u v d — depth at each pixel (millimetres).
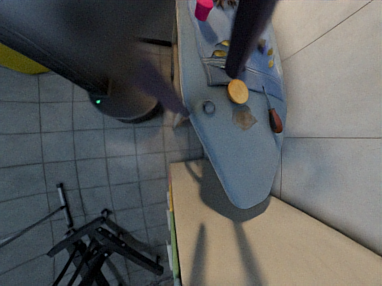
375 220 151
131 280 825
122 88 628
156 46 928
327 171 198
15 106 593
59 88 674
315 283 121
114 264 784
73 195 706
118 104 622
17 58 527
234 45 75
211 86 183
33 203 619
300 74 235
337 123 178
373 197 149
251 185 215
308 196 234
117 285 786
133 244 847
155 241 914
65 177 690
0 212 579
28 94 612
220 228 233
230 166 196
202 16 165
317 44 192
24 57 532
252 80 214
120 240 734
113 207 806
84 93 740
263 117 228
